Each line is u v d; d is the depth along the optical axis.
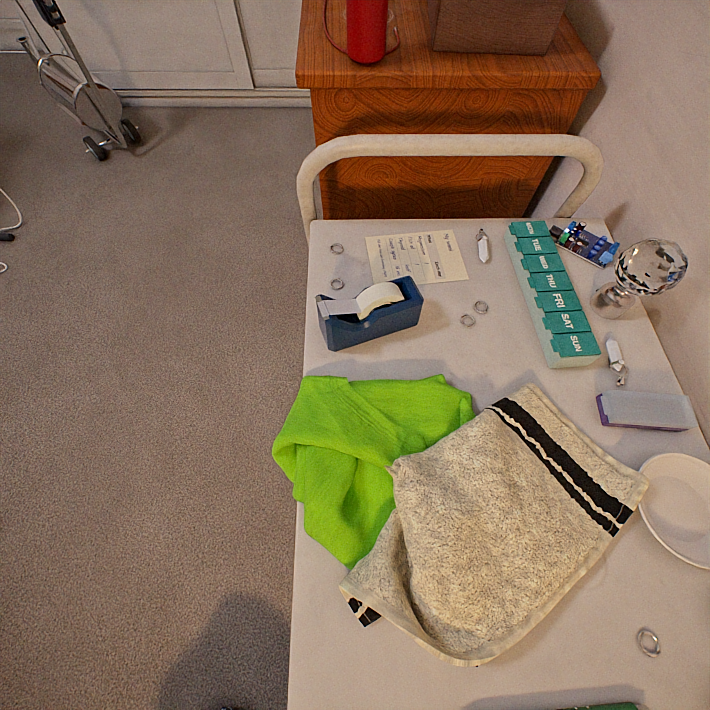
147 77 1.773
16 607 0.916
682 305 0.423
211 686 0.854
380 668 0.287
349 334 0.392
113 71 1.752
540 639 0.298
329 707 0.276
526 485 0.325
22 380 1.193
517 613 0.283
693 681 0.287
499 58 0.526
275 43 1.694
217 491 1.049
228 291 1.372
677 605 0.310
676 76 0.425
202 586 0.944
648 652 0.293
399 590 0.274
